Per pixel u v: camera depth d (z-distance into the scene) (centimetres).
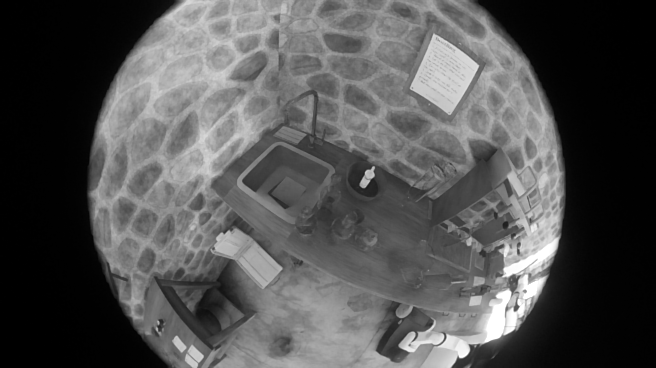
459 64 23.1
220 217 84.9
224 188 65.9
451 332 71.9
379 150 79.9
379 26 29.6
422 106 48.4
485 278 48.9
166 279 37.3
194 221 61.7
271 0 21.7
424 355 59.8
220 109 49.4
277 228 60.4
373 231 64.2
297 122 94.8
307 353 74.2
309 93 52.0
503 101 18.2
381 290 50.6
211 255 83.5
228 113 56.2
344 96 65.0
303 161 87.3
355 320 100.5
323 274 124.5
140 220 23.4
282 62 60.3
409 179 83.3
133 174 18.0
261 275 113.9
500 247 51.3
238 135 70.7
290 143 87.9
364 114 67.9
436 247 60.2
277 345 75.2
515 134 20.5
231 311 76.5
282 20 36.5
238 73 45.2
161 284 28.4
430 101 43.0
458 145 49.1
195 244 64.7
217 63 32.4
